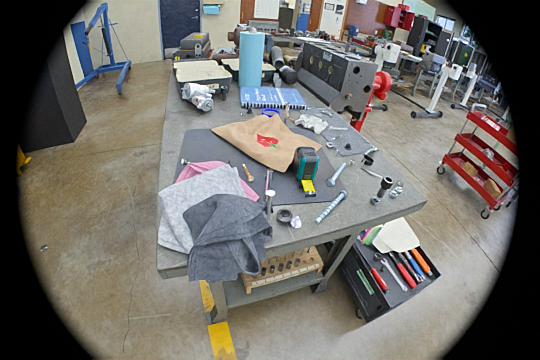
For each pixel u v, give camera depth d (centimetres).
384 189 53.4
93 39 379.4
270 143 69.1
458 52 740.5
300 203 51.9
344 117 295.4
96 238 124.3
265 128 72.4
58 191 148.1
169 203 41.4
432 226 158.4
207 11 420.2
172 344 87.9
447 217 167.1
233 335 95.6
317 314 106.7
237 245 37.9
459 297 111.0
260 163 61.7
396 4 528.3
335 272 126.3
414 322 101.7
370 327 101.1
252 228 40.9
